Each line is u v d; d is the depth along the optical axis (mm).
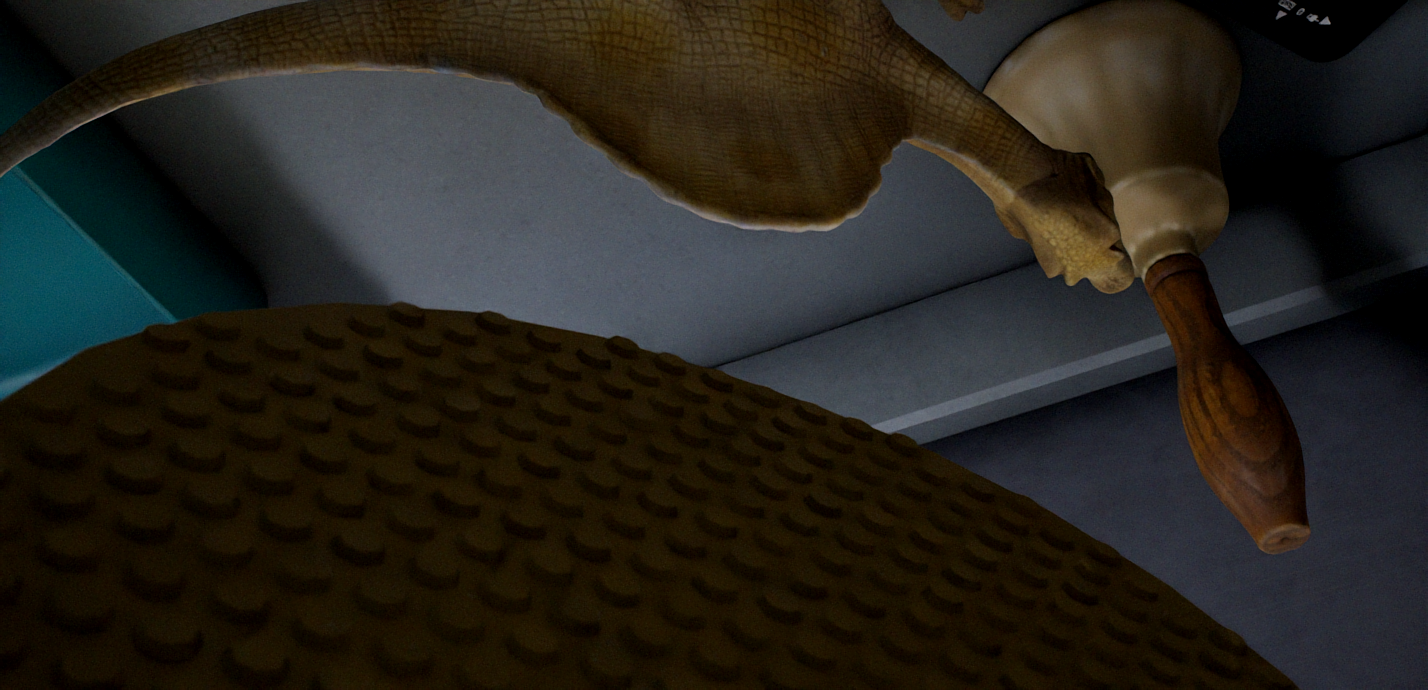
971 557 111
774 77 314
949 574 107
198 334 98
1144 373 488
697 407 119
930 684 91
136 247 406
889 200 484
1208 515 462
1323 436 463
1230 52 443
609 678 79
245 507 82
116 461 80
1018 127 340
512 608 82
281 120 428
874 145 321
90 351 91
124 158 416
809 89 318
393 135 437
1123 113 424
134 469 80
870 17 333
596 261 489
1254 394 373
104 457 81
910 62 336
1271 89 466
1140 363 484
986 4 426
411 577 82
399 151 442
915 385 500
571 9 306
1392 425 458
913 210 489
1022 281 509
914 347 510
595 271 493
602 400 111
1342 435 461
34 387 85
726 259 496
